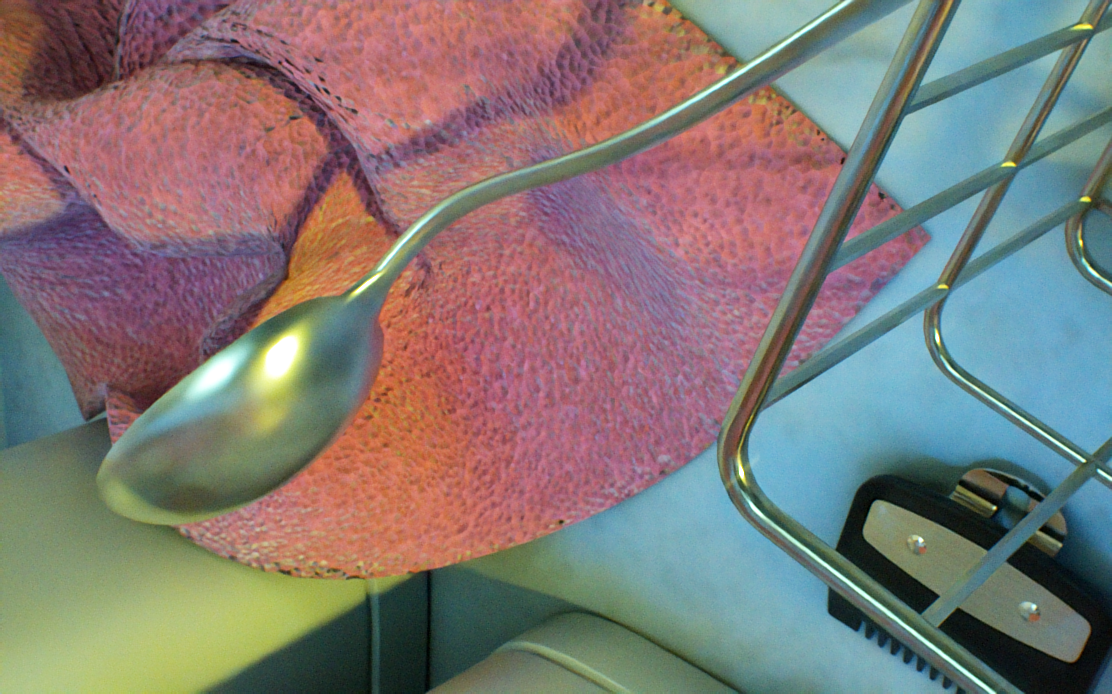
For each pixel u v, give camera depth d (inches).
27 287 16.16
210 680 12.94
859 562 11.51
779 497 12.31
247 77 11.83
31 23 13.62
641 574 13.48
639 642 13.47
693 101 9.89
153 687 12.47
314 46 11.18
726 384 12.12
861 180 6.09
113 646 12.33
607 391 12.94
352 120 11.31
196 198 11.77
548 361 13.25
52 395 18.44
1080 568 10.90
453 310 13.68
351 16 11.18
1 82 12.48
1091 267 9.80
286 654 13.64
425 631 15.33
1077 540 10.85
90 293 15.94
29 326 18.29
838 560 6.77
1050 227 9.23
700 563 13.03
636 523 13.34
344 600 14.18
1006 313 10.65
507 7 11.05
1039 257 10.39
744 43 11.26
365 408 13.30
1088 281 10.23
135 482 10.68
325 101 11.26
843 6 9.55
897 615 6.62
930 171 10.68
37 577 12.72
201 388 10.34
